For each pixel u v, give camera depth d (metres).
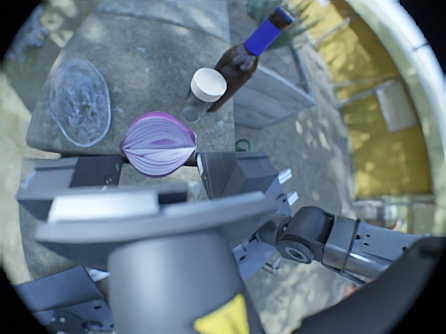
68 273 0.115
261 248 0.278
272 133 1.450
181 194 0.055
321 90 2.569
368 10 1.364
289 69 0.838
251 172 0.077
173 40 0.284
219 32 0.363
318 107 2.247
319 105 2.297
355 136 2.720
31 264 0.094
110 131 0.205
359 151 2.633
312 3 3.057
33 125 0.132
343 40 2.559
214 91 0.183
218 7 0.396
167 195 0.053
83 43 0.179
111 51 0.212
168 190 0.051
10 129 0.377
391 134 1.901
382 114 2.053
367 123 2.413
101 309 0.117
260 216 0.060
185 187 0.054
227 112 0.322
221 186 0.103
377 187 2.178
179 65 0.283
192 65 0.298
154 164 0.131
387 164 1.996
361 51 2.191
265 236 0.237
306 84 0.857
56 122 0.157
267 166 0.085
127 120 0.221
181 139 0.143
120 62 0.221
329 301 1.859
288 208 0.319
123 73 0.223
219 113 0.311
